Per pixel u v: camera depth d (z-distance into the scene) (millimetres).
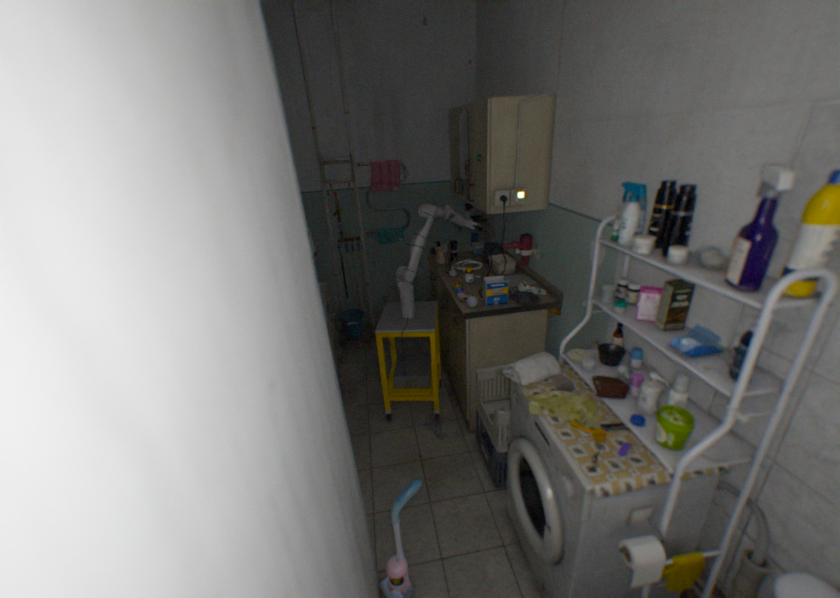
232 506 370
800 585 938
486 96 3033
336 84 3067
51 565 183
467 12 3022
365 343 3594
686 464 1038
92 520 207
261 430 479
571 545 1251
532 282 2469
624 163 1555
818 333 947
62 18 240
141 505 244
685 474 1133
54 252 205
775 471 1095
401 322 2436
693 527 1269
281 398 587
